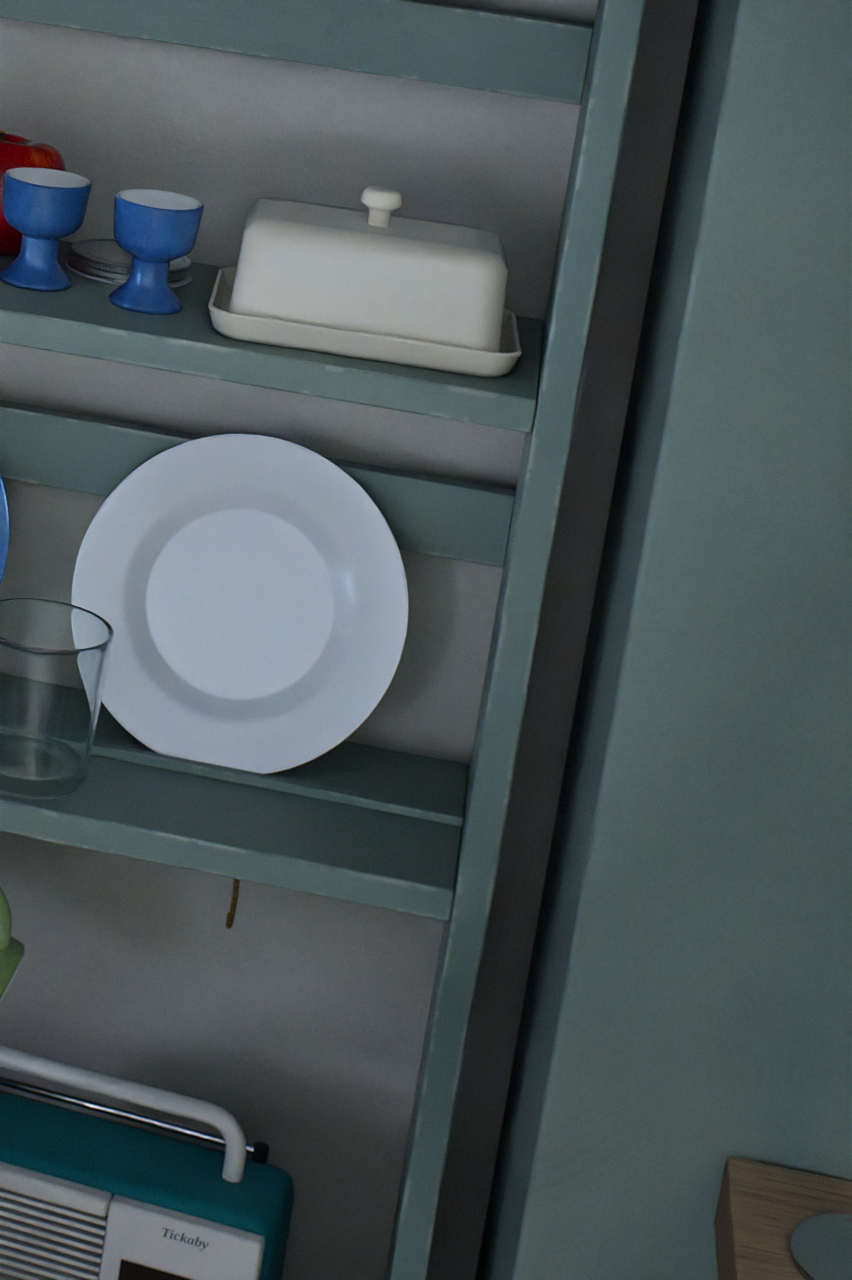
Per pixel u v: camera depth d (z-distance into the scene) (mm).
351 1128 1827
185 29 1680
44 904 1840
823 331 1325
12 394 1779
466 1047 1801
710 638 1363
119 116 1731
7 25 1734
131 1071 1850
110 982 1841
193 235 1582
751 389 1337
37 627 1805
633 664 1373
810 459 1338
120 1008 1843
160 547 1724
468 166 1695
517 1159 1569
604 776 1388
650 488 1371
